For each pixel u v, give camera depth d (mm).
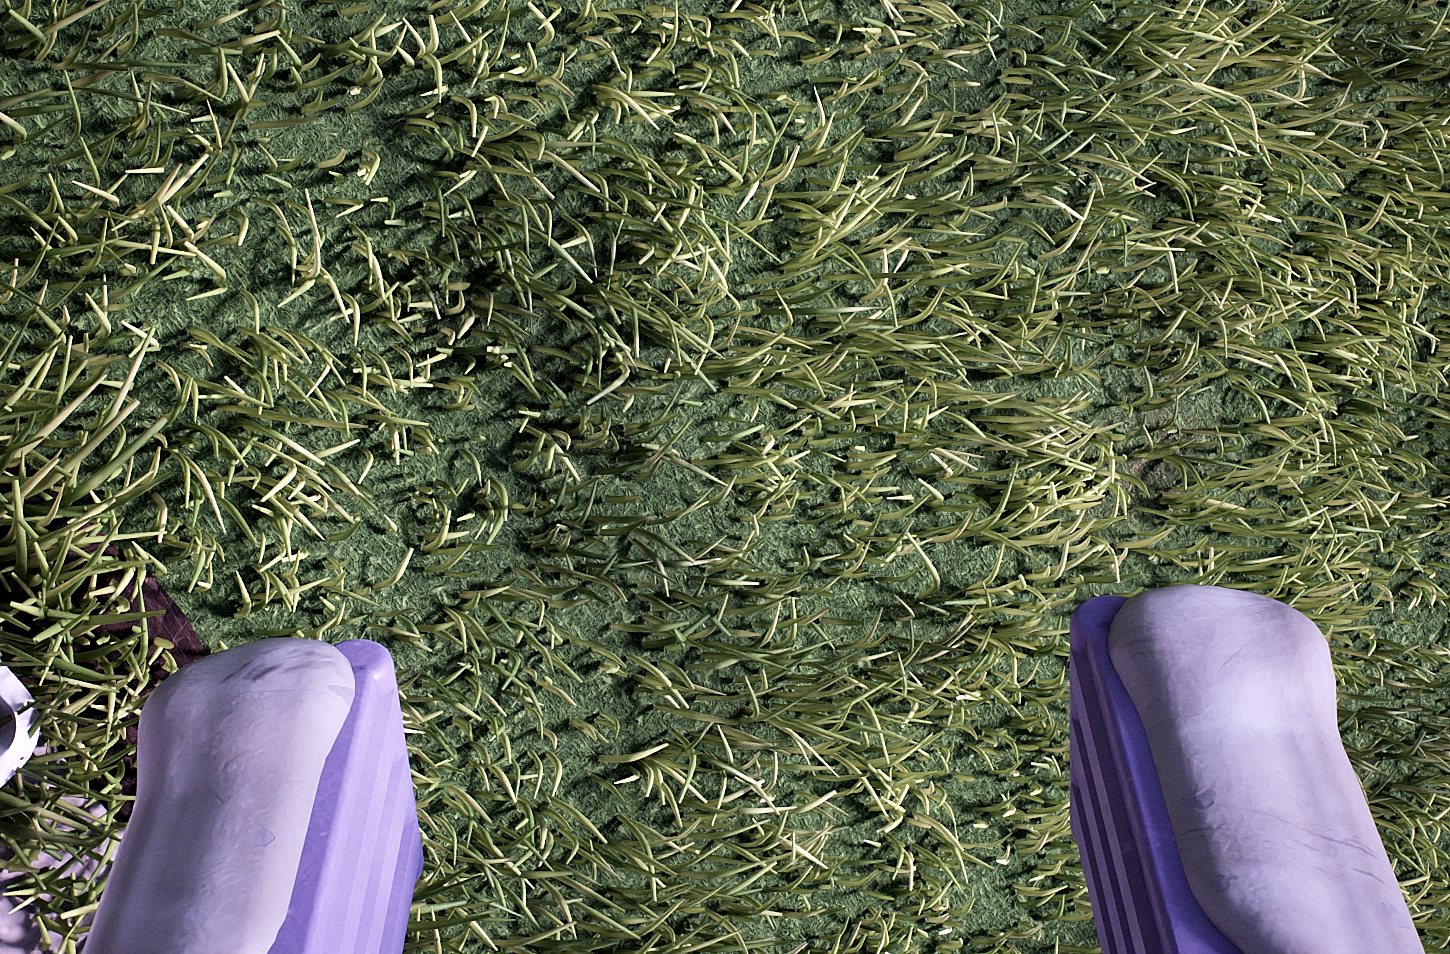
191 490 1085
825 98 1257
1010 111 1304
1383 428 1437
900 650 1307
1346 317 1440
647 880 1238
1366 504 1428
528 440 1188
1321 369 1409
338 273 1133
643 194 1210
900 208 1284
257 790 135
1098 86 1348
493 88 1166
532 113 1177
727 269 1204
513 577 1189
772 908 1277
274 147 1113
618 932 1190
